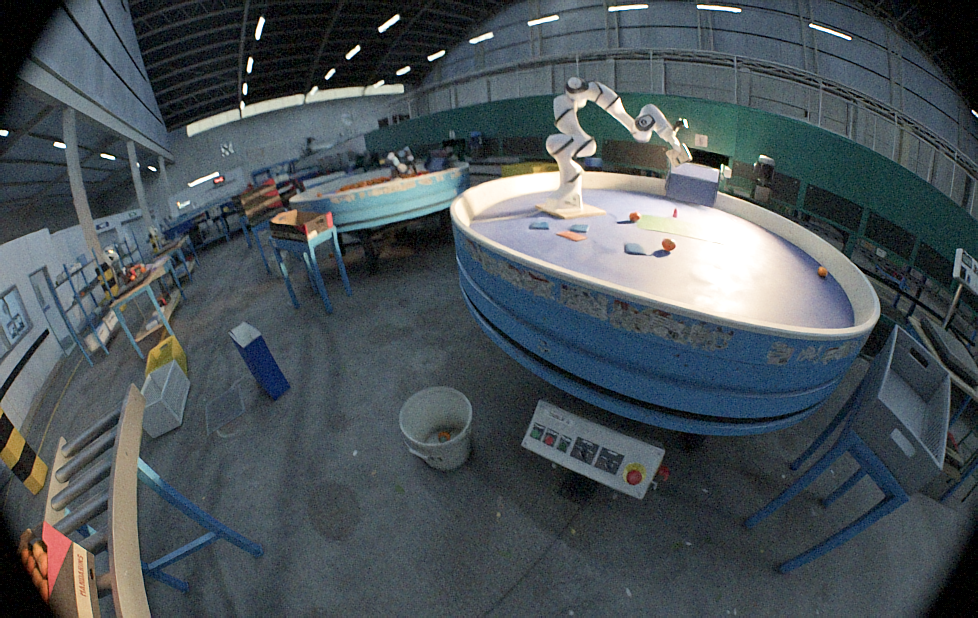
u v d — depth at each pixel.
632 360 0.584
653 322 0.514
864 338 0.354
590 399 0.714
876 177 0.696
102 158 3.528
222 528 0.593
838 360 0.378
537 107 2.537
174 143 9.446
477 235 0.826
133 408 0.444
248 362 1.380
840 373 0.419
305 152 8.248
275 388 1.475
